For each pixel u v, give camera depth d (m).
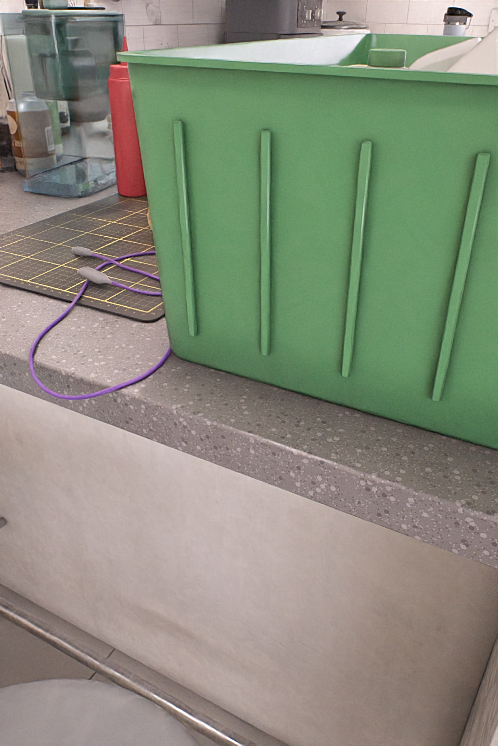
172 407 0.435
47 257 0.679
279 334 0.428
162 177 0.408
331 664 0.939
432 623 0.795
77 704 0.512
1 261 0.666
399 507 0.373
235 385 0.461
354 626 0.872
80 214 0.819
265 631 0.984
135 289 0.592
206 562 0.977
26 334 0.527
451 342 0.364
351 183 0.349
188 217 0.410
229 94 0.357
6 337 0.522
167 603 1.091
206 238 0.416
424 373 0.389
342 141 0.340
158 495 0.959
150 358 0.494
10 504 1.211
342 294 0.388
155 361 0.490
